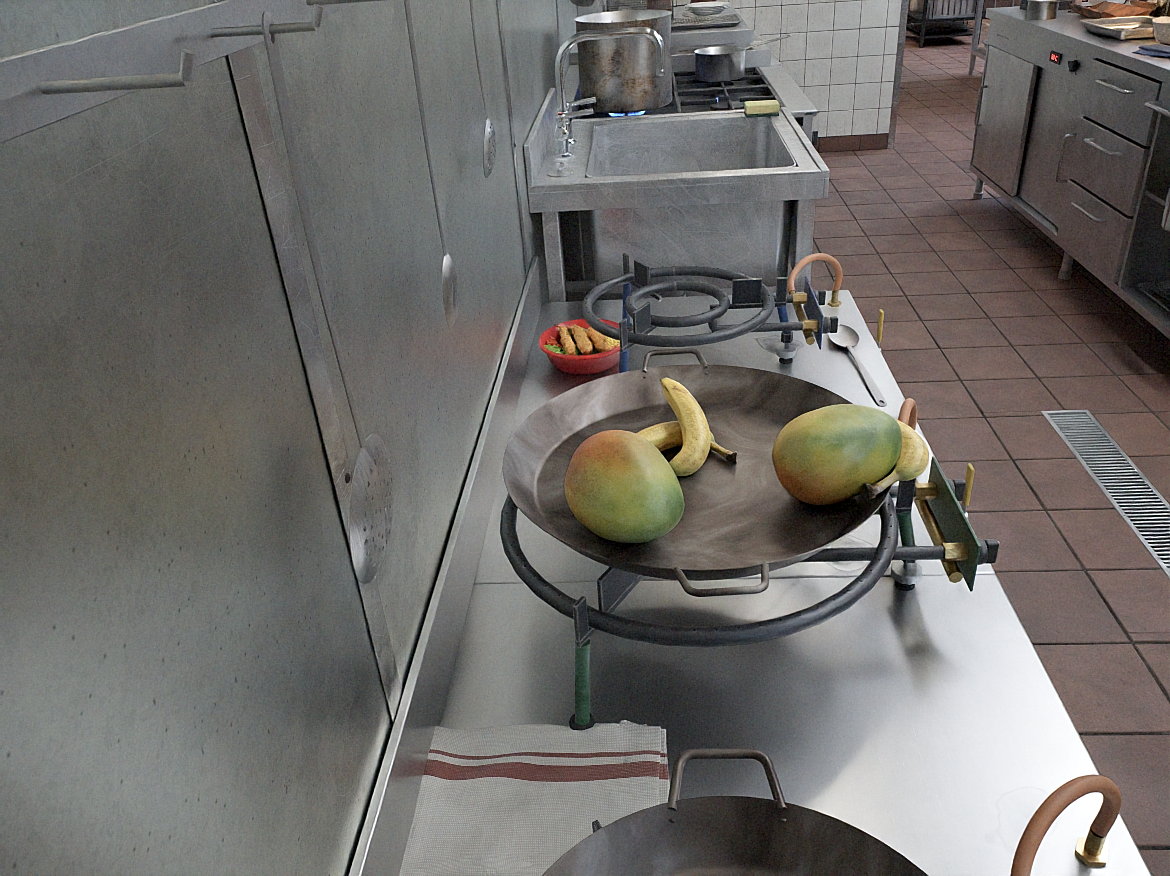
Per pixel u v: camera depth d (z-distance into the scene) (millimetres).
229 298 635
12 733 412
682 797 1012
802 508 1143
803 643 1204
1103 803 889
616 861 720
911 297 3716
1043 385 3025
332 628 812
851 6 5345
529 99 2267
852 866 704
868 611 1248
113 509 494
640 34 2303
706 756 770
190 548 573
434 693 1103
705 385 1401
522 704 1144
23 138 432
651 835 732
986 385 3046
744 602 1280
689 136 2713
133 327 518
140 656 514
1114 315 3446
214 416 609
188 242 582
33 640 428
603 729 1076
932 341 3356
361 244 928
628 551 1090
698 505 1162
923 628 1213
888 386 1793
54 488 446
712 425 1334
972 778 1009
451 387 1316
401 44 1108
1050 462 2630
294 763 720
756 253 2288
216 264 618
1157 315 3028
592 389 1379
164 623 540
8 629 412
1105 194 3292
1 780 404
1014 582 2201
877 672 1152
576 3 3445
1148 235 3145
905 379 3118
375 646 923
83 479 469
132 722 504
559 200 2172
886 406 1726
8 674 411
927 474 1522
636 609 1282
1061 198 3763
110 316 497
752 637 1015
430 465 1180
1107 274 3295
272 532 693
